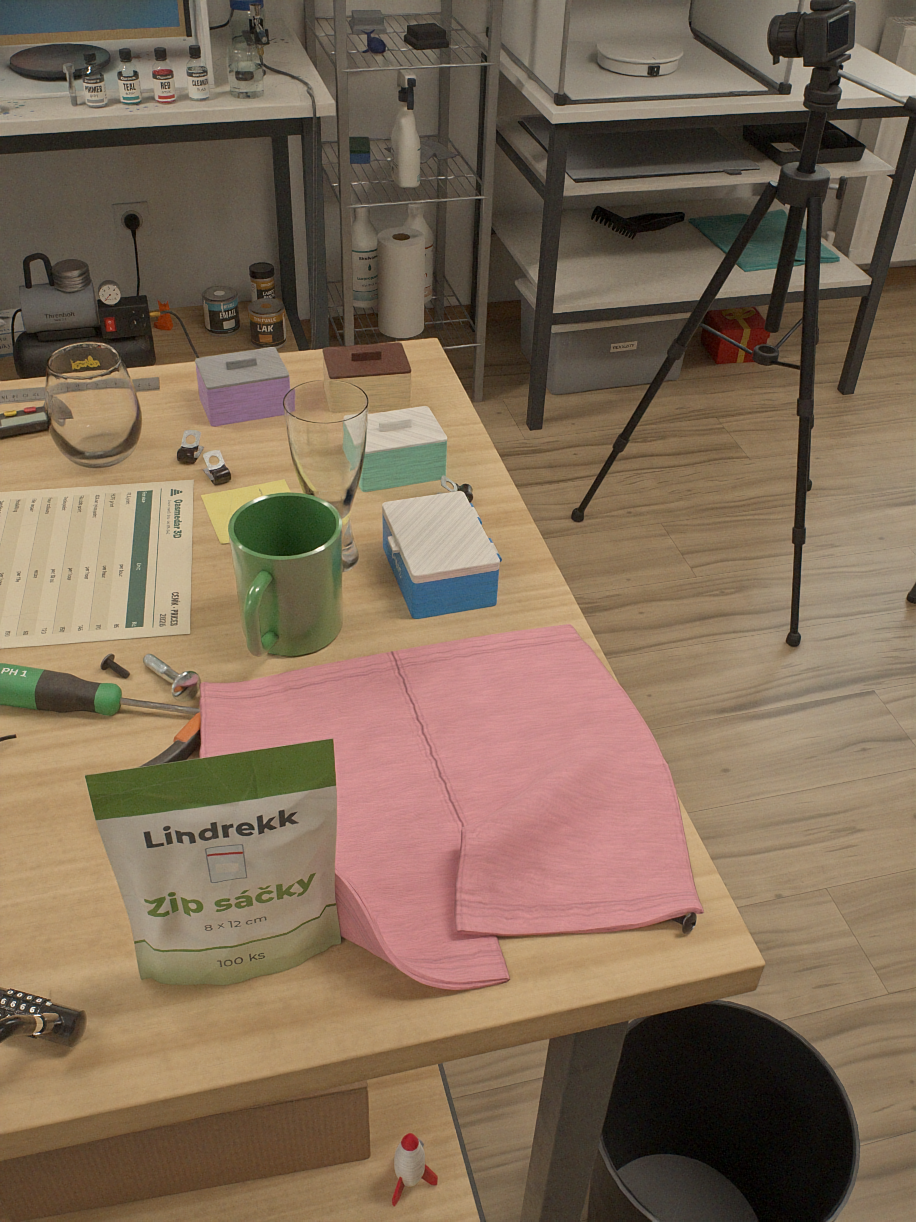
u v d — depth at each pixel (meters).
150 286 2.969
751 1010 1.319
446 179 2.955
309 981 0.681
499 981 0.681
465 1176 1.269
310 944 0.685
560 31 2.309
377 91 2.804
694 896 0.721
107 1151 1.158
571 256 2.856
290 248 2.921
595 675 0.877
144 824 0.589
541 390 2.774
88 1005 0.665
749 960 0.699
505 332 3.223
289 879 0.635
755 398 2.990
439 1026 0.661
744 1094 1.395
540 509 2.595
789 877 1.856
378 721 0.835
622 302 2.684
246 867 0.620
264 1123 1.183
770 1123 1.382
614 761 0.807
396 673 0.873
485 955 0.692
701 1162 1.503
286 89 2.245
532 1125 1.540
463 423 1.149
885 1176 1.498
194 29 2.374
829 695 2.173
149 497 1.040
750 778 2.012
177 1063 0.640
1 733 0.821
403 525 0.945
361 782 0.791
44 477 1.060
